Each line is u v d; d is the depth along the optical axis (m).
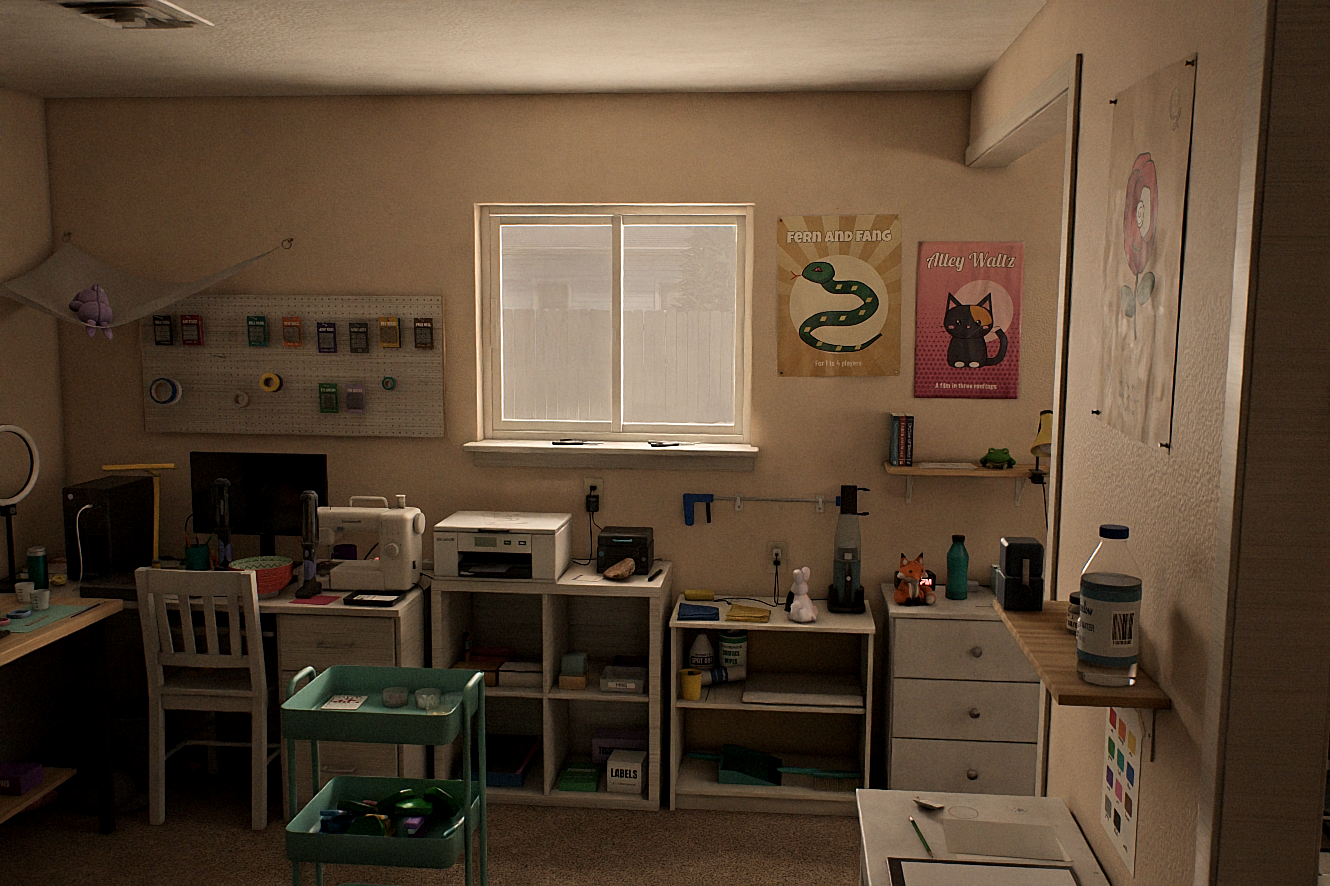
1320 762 1.588
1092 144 2.384
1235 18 1.621
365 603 3.814
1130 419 2.072
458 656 4.235
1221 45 1.672
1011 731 3.892
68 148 4.355
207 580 3.760
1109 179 2.242
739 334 4.326
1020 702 3.877
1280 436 1.540
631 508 4.329
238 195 4.318
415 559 4.031
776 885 3.527
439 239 4.270
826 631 3.901
